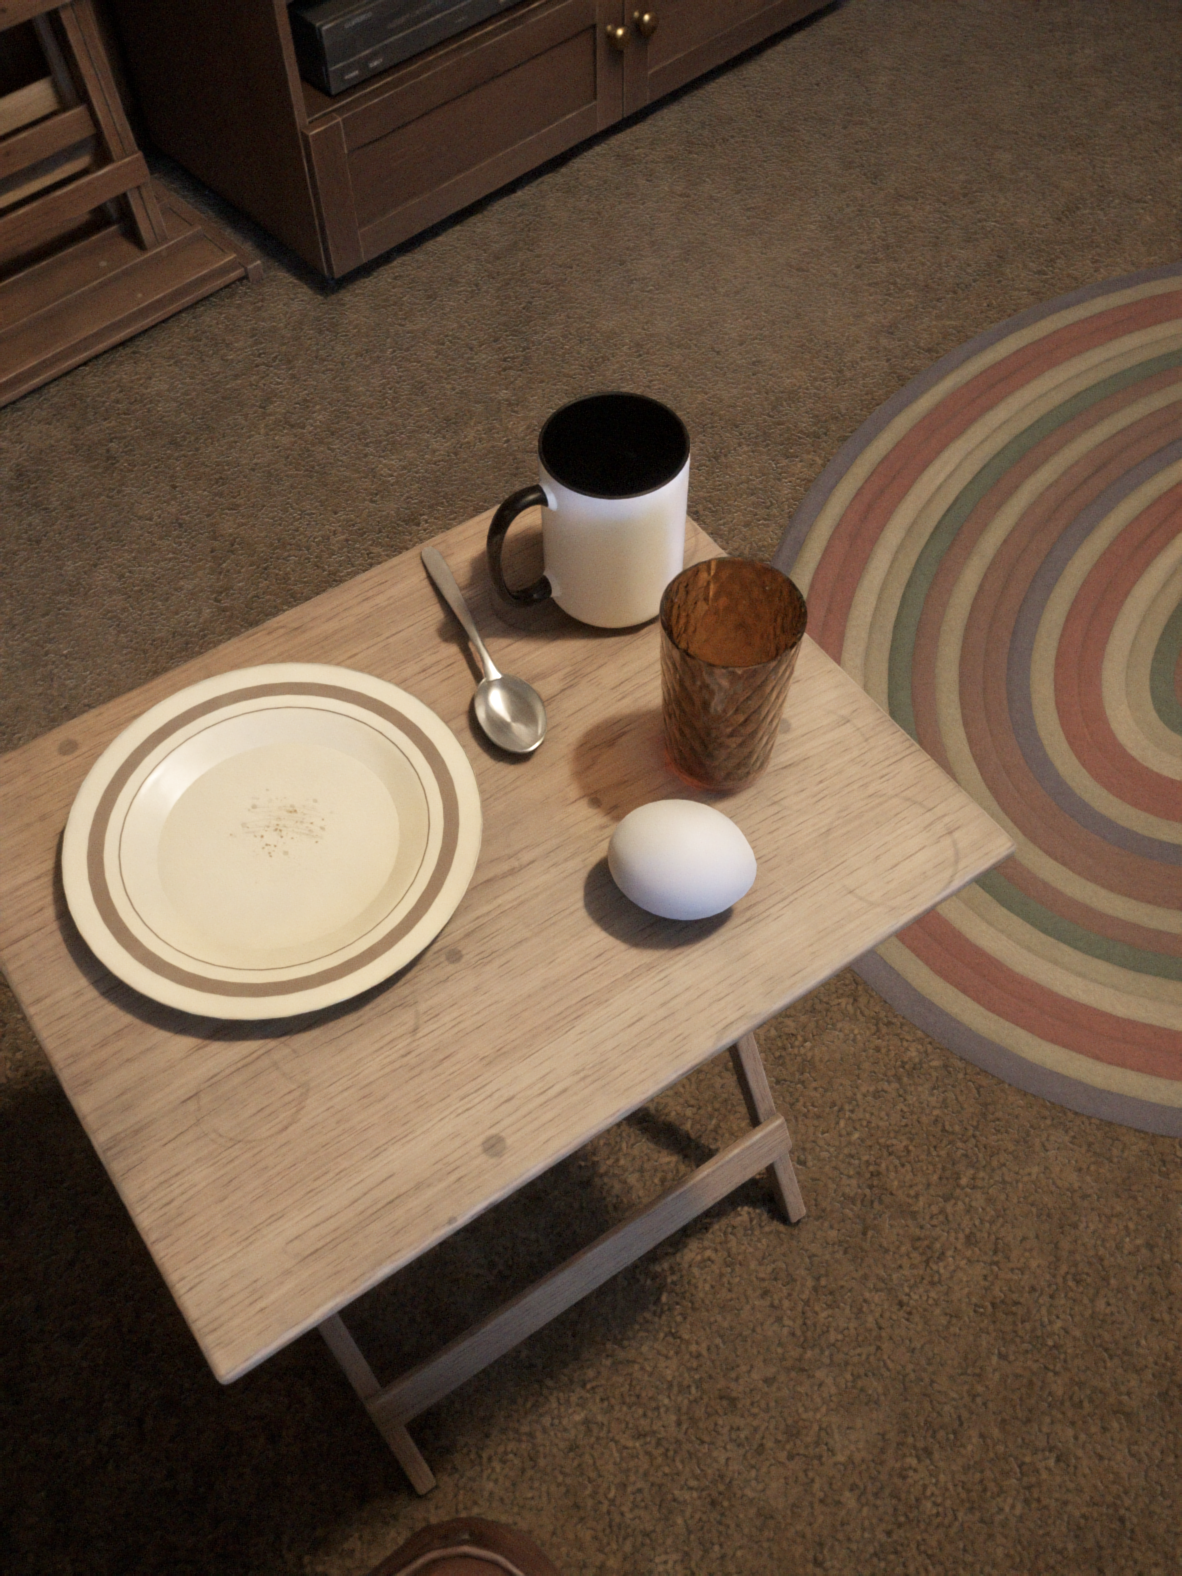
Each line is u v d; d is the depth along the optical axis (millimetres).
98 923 786
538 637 914
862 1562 1222
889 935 803
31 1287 1353
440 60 1956
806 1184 1397
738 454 1930
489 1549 697
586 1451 1271
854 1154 1413
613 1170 1407
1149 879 1568
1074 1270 1350
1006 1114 1433
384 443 1949
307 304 2104
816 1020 1489
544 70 2089
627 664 901
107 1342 1326
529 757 864
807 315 2078
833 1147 1417
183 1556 1231
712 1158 1272
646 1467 1264
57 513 1886
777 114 2343
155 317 2060
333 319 2086
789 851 828
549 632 916
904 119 2332
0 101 1986
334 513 1880
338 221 1989
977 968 1513
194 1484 1261
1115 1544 1227
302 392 2004
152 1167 732
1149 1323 1324
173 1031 772
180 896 810
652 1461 1267
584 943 798
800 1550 1228
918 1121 1430
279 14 1756
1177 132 2305
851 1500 1248
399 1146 737
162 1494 1257
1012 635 1754
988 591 1788
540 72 2086
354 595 934
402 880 807
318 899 808
